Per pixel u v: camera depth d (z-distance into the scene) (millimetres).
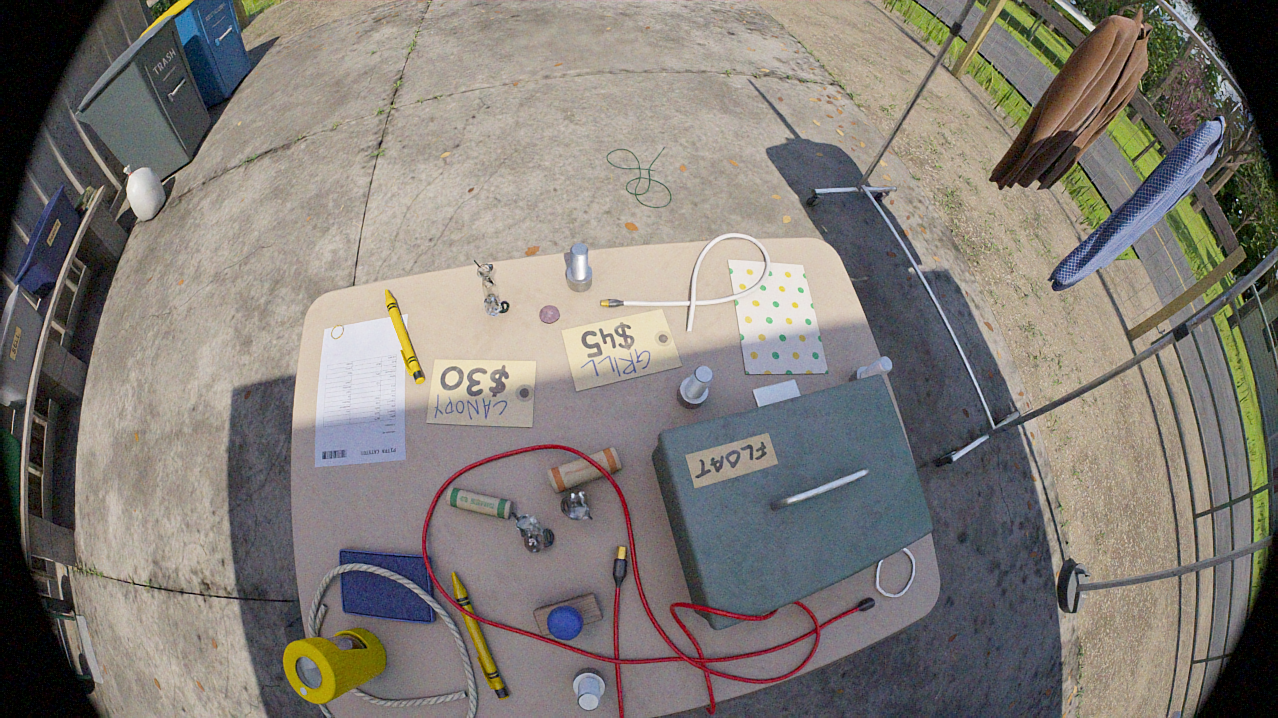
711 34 2230
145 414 924
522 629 367
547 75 1839
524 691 339
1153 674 796
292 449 397
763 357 513
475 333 485
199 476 913
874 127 2020
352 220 1378
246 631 760
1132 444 1446
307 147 1533
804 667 375
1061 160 772
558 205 1485
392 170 1495
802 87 2074
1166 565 1133
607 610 386
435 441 431
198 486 899
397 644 337
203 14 1049
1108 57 371
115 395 900
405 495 403
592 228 1458
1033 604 1063
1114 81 434
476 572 384
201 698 570
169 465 889
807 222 1600
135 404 923
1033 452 1327
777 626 393
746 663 374
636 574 400
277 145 1535
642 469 448
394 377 451
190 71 1179
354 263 1306
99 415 834
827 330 543
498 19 2119
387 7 2256
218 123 1624
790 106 1955
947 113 2371
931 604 410
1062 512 1233
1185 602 996
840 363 526
